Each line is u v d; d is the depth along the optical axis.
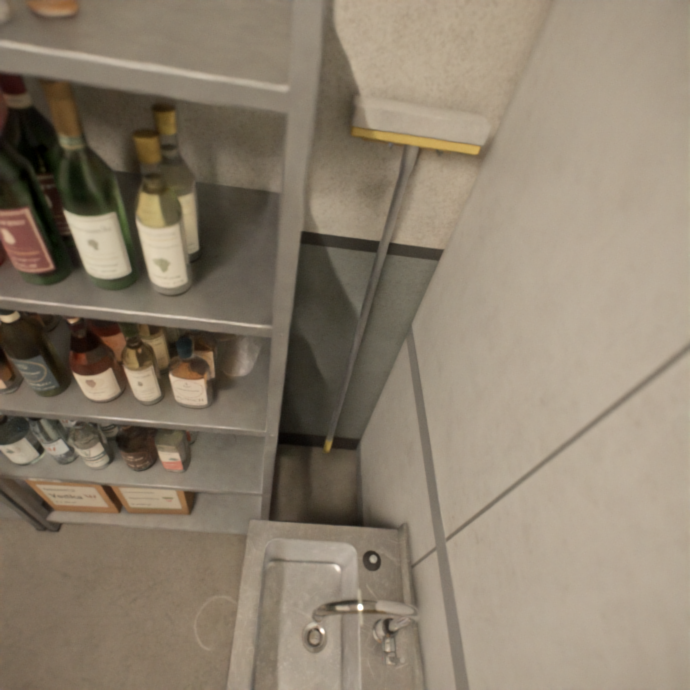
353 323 1.351
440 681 0.868
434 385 1.086
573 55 0.647
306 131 0.459
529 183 0.734
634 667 0.432
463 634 0.794
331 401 1.708
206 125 0.892
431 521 1.008
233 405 1.018
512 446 0.698
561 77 0.672
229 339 1.137
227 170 0.967
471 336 0.899
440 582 0.920
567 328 0.592
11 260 0.662
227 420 0.989
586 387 0.543
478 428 0.823
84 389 0.931
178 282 0.696
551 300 0.636
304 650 1.157
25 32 0.428
